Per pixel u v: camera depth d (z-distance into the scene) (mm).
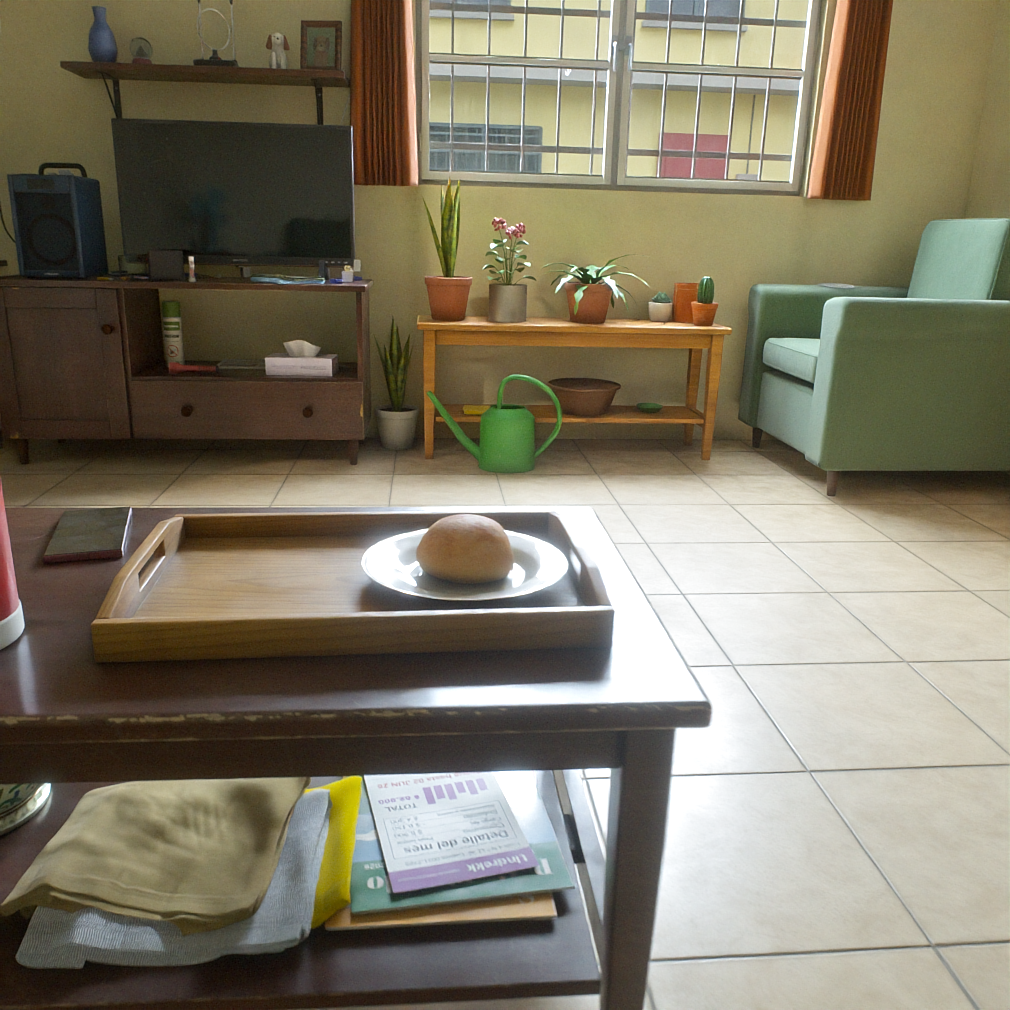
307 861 802
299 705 605
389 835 866
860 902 1017
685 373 3295
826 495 2670
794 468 2981
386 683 637
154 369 2868
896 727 1390
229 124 2676
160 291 3052
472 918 774
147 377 2730
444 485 2673
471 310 3161
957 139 3124
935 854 1100
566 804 975
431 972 726
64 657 663
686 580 1974
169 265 2685
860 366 2505
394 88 2854
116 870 788
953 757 1312
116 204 2957
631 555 2121
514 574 810
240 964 728
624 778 656
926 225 3206
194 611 727
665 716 619
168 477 2685
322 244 2802
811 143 3087
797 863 1079
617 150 3087
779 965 925
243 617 664
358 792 900
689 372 3192
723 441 3357
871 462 2595
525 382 3255
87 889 762
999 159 3010
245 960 732
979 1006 879
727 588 1934
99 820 841
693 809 1178
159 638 655
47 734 583
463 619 680
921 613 1826
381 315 3139
